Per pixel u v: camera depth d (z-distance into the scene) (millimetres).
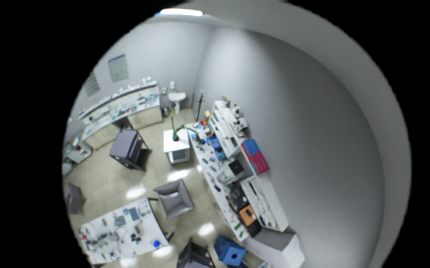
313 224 923
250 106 1177
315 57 286
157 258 1349
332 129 538
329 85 379
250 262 1877
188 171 2578
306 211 992
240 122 1255
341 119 437
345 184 546
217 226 2418
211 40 954
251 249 2045
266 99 947
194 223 2195
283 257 1007
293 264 948
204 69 1649
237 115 1300
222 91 1497
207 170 1984
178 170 2458
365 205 354
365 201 358
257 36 474
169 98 2094
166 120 2683
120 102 1111
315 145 725
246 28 406
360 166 395
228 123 1395
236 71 1046
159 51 717
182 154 2403
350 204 505
